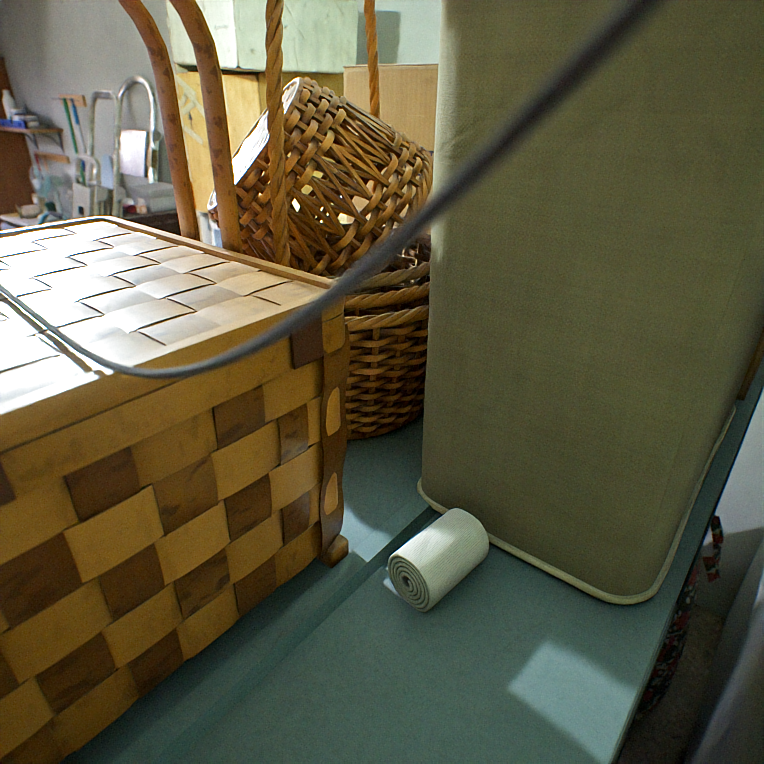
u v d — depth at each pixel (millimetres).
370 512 510
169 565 312
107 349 269
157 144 3091
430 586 394
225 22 1615
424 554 406
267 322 302
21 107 4190
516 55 312
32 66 3840
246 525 352
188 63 1892
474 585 436
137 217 2745
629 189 301
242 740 332
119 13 2992
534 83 312
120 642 304
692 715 1707
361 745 329
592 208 318
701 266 294
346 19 1773
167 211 2855
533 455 409
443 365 437
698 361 317
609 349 342
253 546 364
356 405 569
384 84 701
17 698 265
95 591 279
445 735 335
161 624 322
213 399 290
